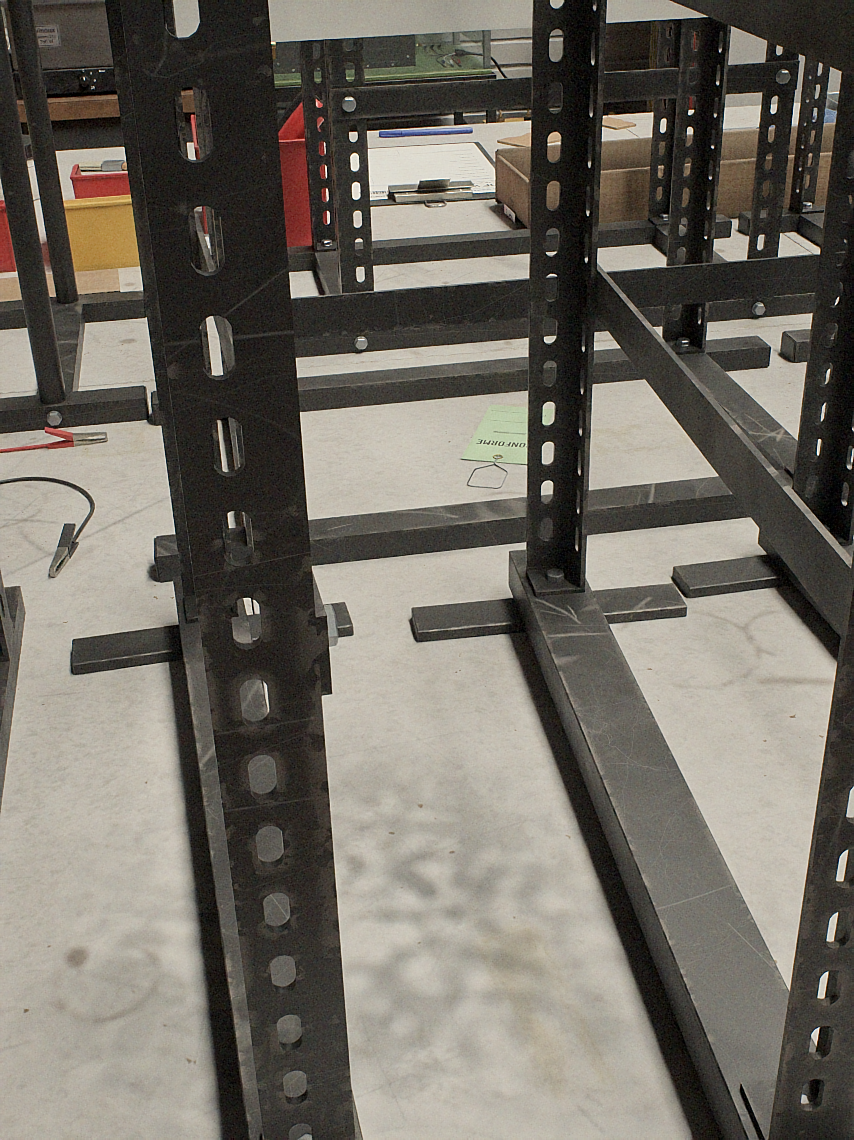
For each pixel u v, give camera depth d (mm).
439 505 996
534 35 682
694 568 888
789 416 1119
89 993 594
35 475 1061
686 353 1194
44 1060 563
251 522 339
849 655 372
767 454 1013
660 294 868
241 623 794
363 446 1092
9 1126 535
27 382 1236
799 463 851
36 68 1260
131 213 1513
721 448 547
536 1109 534
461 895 640
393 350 1282
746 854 659
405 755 735
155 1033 573
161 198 297
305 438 1109
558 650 759
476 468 1047
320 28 752
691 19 1084
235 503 335
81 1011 585
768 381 1187
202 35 283
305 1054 432
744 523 958
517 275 1473
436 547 932
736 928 570
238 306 312
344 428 1124
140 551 947
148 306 729
